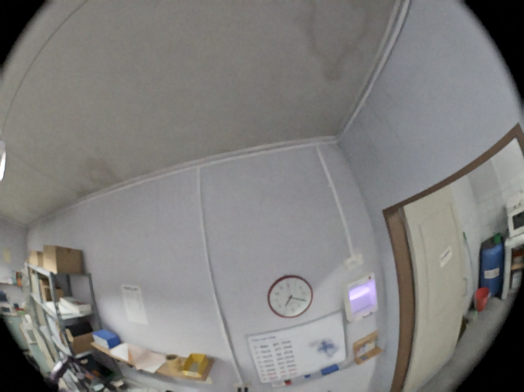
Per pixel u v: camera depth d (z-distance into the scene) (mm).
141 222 952
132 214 973
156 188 1037
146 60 376
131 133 675
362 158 884
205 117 752
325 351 608
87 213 984
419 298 484
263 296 786
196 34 355
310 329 682
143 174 1059
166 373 407
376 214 830
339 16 309
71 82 251
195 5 250
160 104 591
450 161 287
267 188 1006
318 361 582
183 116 703
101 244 888
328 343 630
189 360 544
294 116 872
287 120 898
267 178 1029
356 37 387
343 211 934
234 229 926
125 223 950
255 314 747
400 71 381
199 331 703
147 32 277
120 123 585
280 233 908
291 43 448
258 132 958
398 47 314
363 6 233
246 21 346
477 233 650
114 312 695
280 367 587
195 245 897
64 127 393
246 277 828
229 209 968
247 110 772
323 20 339
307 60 527
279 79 618
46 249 486
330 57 507
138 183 1036
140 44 306
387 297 680
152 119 651
